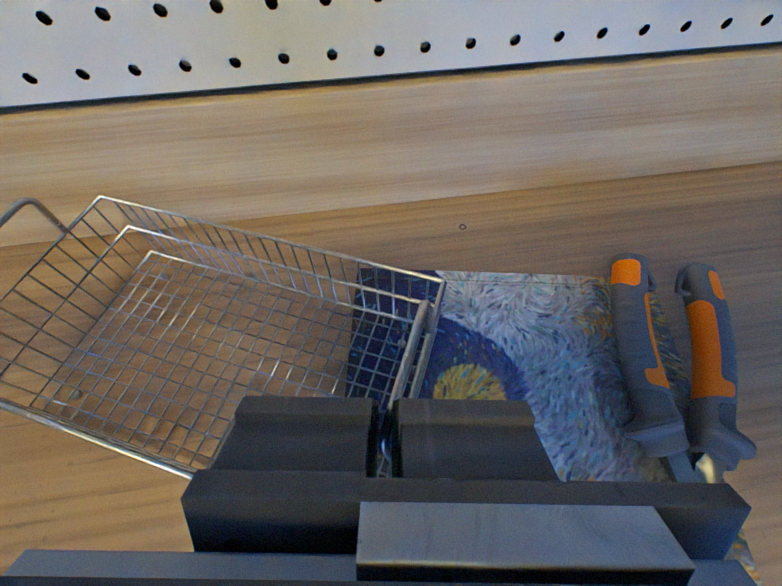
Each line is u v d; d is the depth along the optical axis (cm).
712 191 32.3
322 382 23.9
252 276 27.9
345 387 23.7
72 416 22.3
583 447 21.6
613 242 29.5
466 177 30.0
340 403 7.3
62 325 25.9
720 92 26.6
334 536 5.5
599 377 23.7
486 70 23.7
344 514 5.3
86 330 25.7
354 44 20.2
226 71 20.4
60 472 21.3
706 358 22.1
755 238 29.7
